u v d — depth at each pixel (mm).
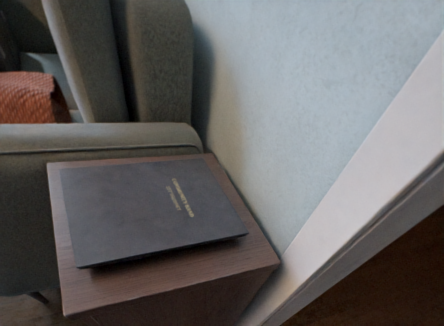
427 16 168
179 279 320
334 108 252
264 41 317
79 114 740
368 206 233
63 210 348
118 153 444
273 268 376
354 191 243
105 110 460
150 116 480
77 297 283
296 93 292
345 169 245
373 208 229
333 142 264
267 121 356
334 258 310
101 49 384
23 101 508
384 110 209
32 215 485
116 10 404
